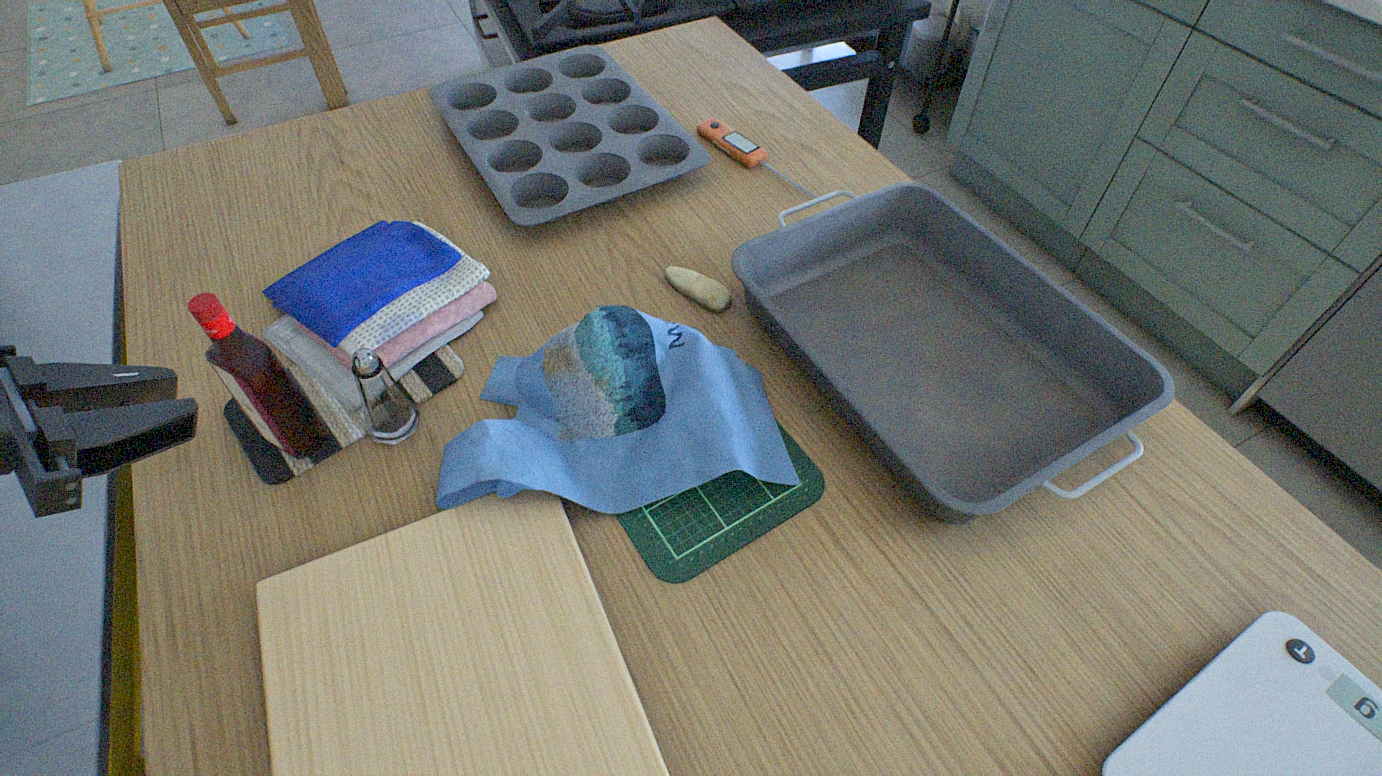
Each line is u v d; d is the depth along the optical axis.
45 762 0.533
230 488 0.638
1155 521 0.622
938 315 0.774
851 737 0.512
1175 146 1.691
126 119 2.654
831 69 1.543
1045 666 0.544
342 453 0.661
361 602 0.554
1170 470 0.654
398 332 0.717
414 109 1.032
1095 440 0.597
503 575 0.569
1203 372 1.896
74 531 0.651
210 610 0.568
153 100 2.738
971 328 0.762
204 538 0.607
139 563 0.593
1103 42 1.762
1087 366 0.704
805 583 0.584
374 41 3.042
